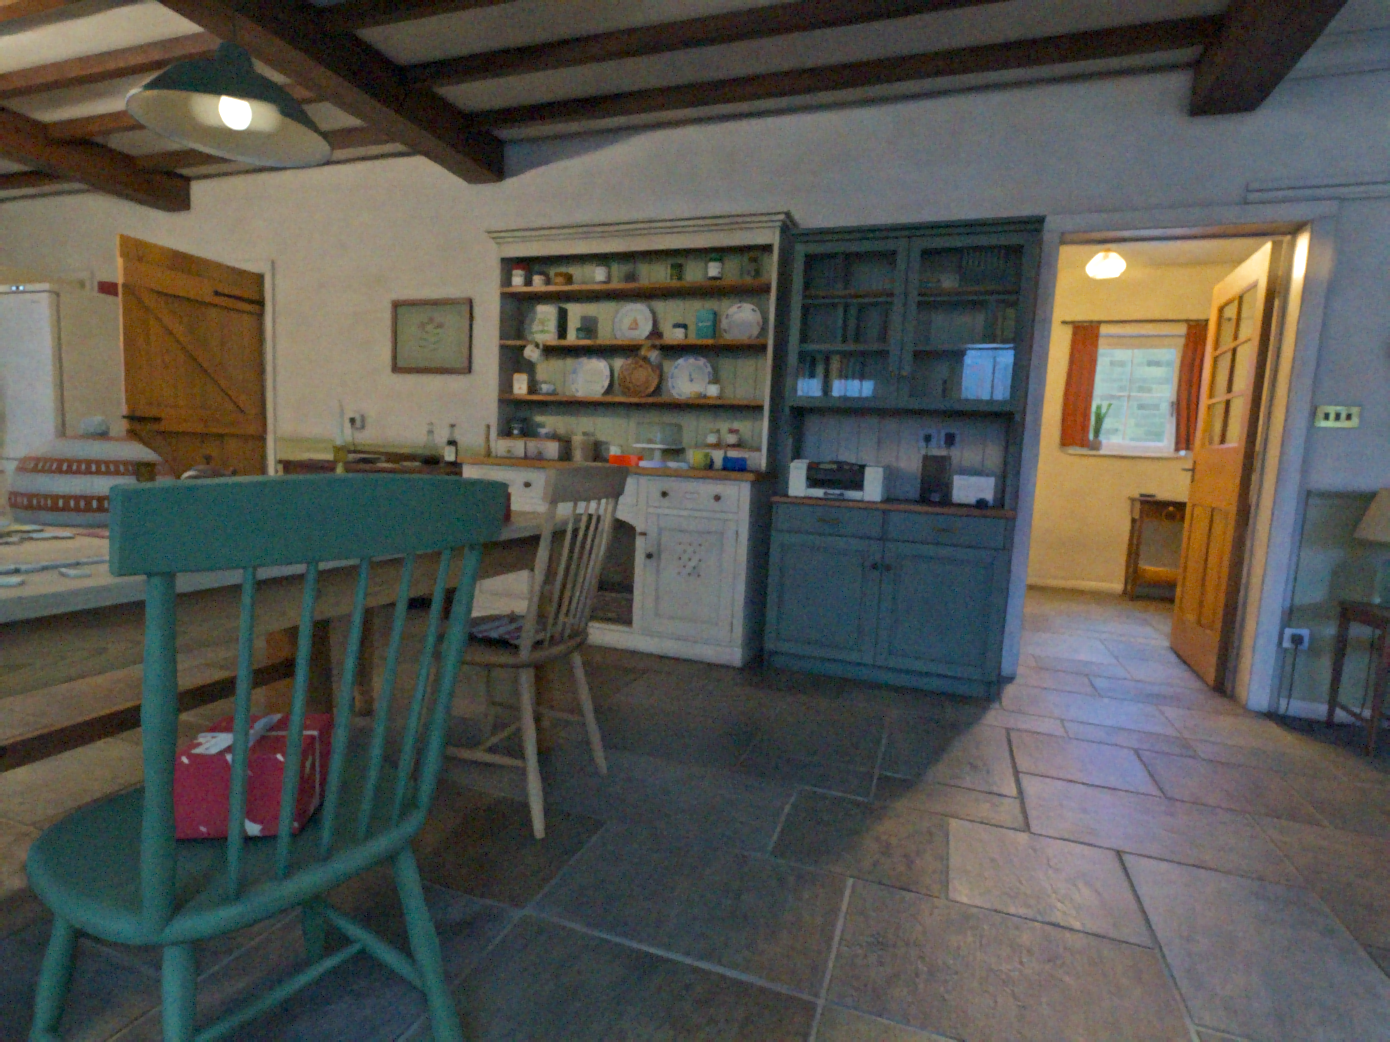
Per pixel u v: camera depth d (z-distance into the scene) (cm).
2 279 490.6
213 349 449.4
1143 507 551.7
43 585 95.5
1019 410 298.3
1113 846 189.8
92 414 481.5
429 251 431.8
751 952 142.5
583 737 244.0
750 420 368.8
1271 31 239.0
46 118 407.9
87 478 152.2
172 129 161.2
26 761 164.8
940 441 338.0
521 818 189.2
